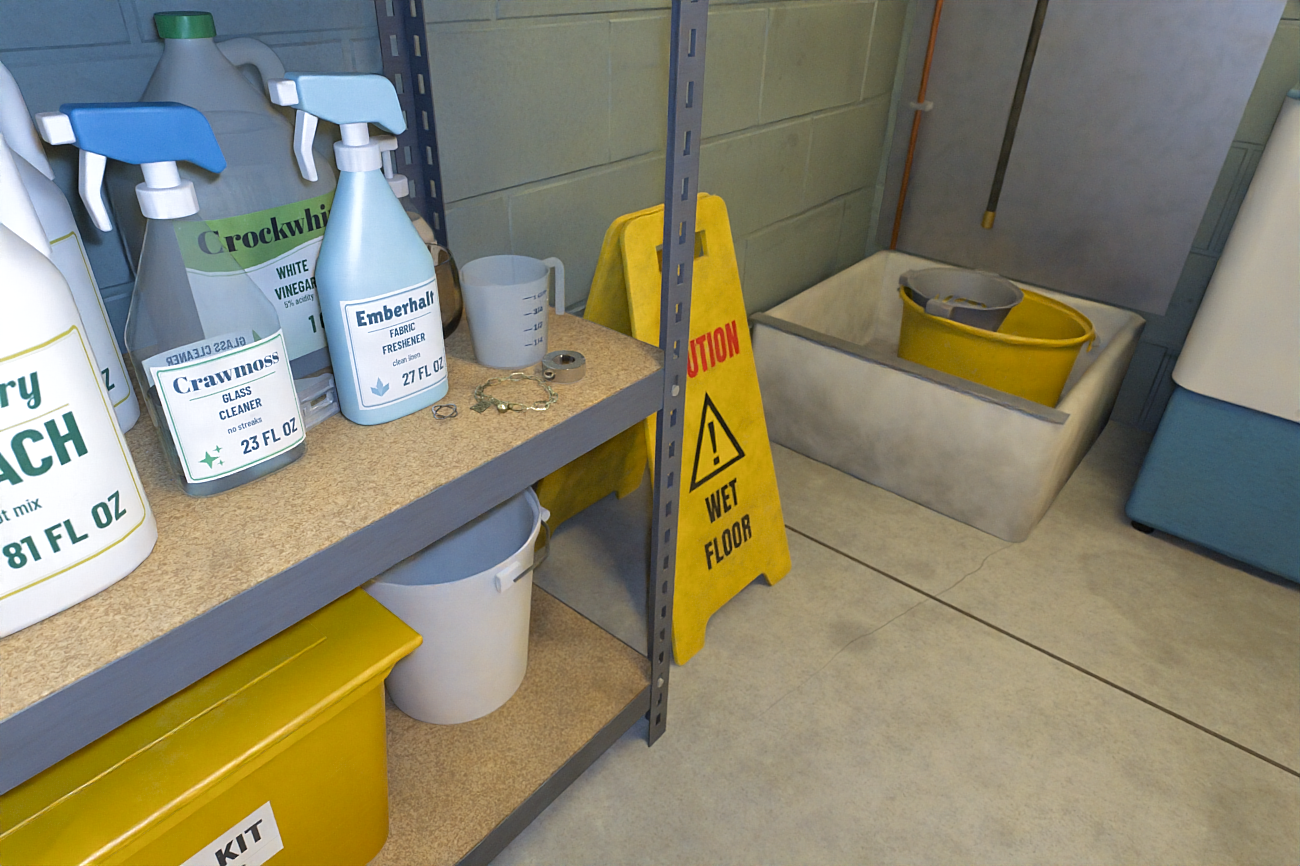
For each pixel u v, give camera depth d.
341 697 0.635
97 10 0.678
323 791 0.694
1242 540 1.370
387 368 0.649
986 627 1.272
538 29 1.033
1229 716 1.138
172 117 0.480
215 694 0.622
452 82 0.964
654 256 1.030
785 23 1.444
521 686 0.996
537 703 0.975
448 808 0.855
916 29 1.780
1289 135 1.124
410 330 0.651
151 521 0.523
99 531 0.478
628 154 1.249
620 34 1.147
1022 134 1.726
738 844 0.957
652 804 0.997
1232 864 0.953
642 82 1.216
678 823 0.977
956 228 1.893
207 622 0.487
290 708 0.617
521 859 0.933
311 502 0.578
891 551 1.424
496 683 0.936
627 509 1.505
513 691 0.979
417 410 0.688
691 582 1.172
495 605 0.861
